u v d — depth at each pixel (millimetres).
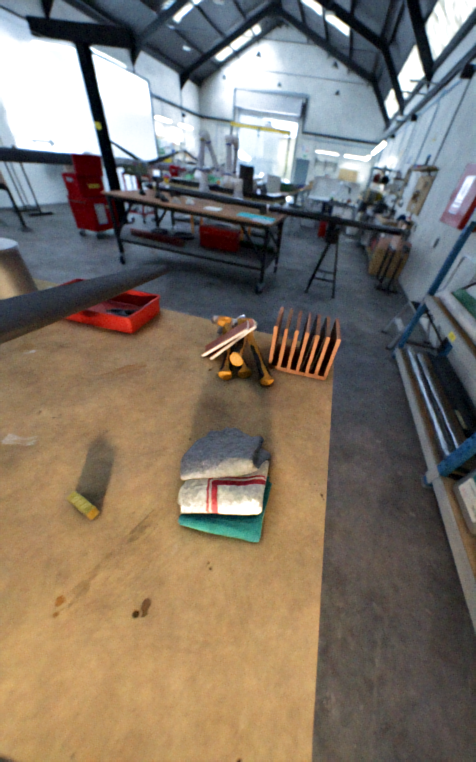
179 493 503
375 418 2090
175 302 3212
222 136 17028
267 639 382
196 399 737
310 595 429
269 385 826
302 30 11968
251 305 3437
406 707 945
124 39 4061
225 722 321
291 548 479
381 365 2716
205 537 474
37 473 522
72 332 906
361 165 16312
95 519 473
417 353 2711
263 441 656
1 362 748
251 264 3573
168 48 12073
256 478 521
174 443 617
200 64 13453
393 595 1199
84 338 888
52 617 371
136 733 307
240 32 12446
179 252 3662
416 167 5268
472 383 2337
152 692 332
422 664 1036
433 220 4246
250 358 926
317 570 457
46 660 340
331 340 874
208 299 3405
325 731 880
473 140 3566
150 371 803
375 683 980
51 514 470
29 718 305
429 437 1800
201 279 3918
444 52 5923
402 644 1074
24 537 438
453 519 1365
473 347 1609
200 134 4504
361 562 1286
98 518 475
